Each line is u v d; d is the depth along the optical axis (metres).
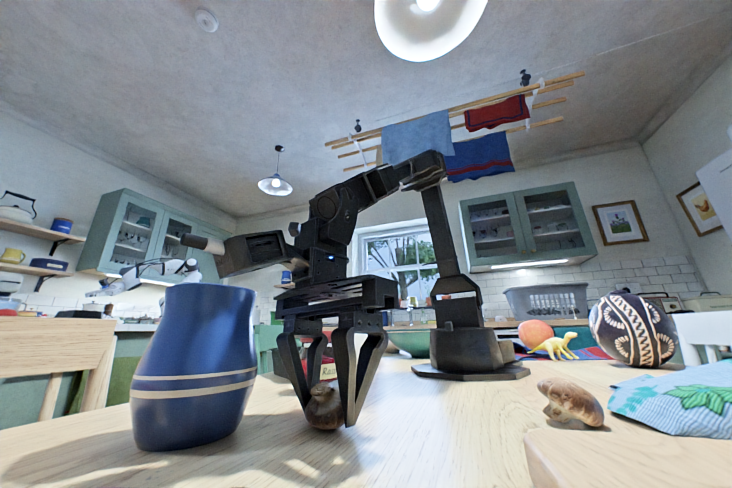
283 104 2.105
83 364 0.412
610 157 2.635
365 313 0.223
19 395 0.928
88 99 2.023
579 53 1.765
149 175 2.962
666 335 0.488
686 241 2.230
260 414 0.268
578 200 2.320
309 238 0.259
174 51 1.697
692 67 1.878
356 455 0.173
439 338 0.501
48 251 2.172
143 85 1.921
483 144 1.994
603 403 0.279
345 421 0.209
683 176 2.175
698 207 2.068
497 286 2.617
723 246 1.936
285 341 0.255
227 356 0.213
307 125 2.321
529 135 2.500
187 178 3.056
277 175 2.455
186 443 0.188
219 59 1.752
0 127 2.017
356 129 2.234
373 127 2.361
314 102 2.093
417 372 0.485
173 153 2.636
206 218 3.658
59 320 0.395
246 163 2.814
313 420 0.215
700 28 1.633
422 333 0.746
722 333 0.633
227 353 0.214
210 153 2.648
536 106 1.825
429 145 1.700
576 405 0.206
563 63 1.829
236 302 0.236
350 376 0.203
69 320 0.404
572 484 0.096
